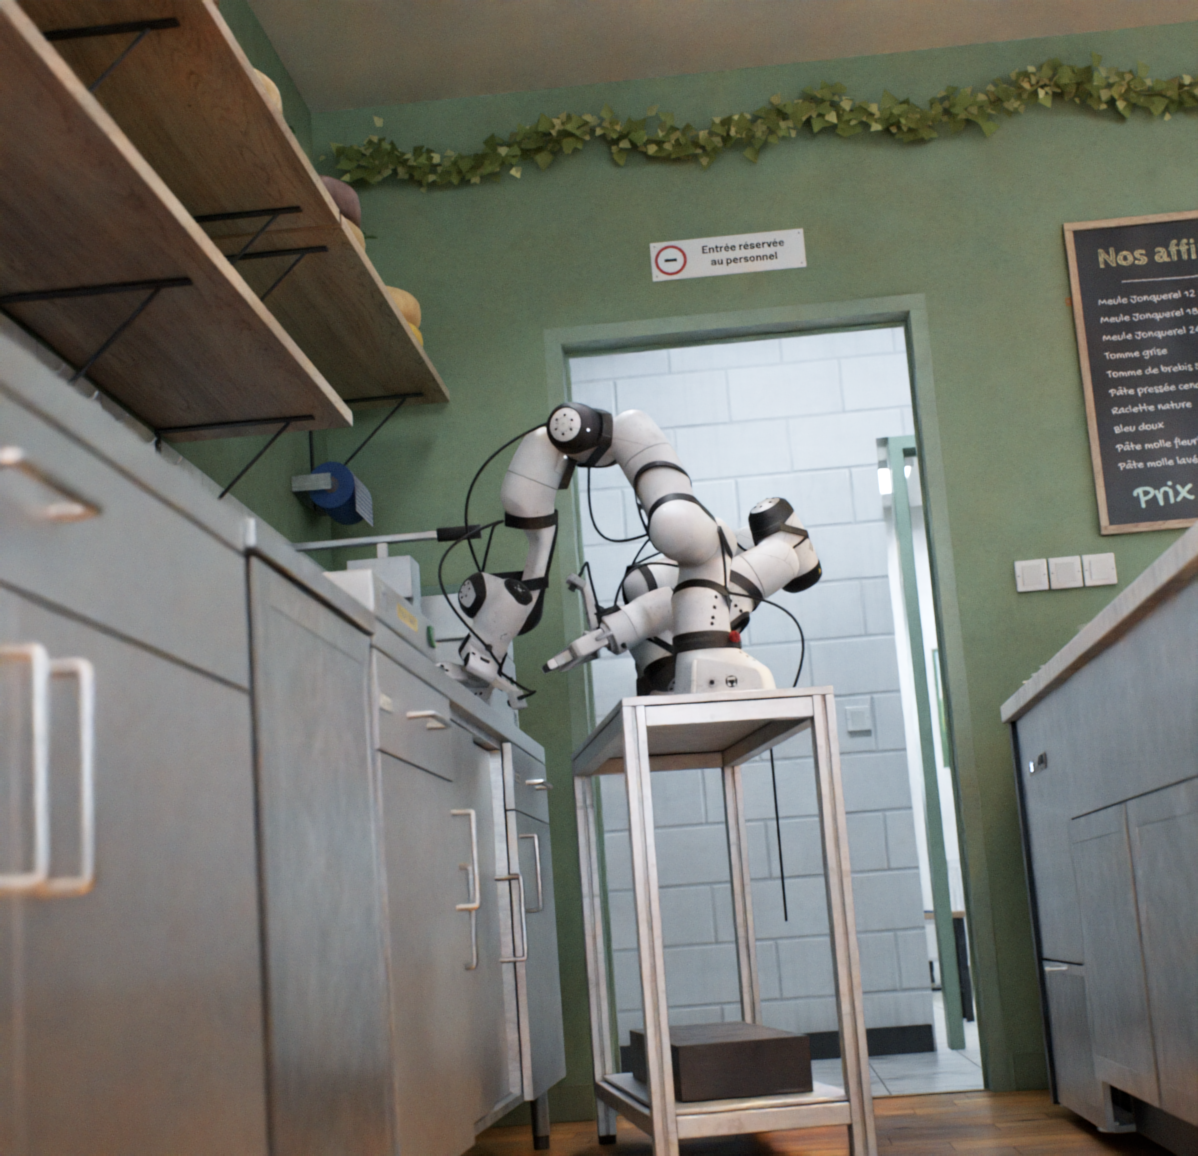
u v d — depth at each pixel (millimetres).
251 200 3636
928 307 5123
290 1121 1888
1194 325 5047
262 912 1871
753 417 6704
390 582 3822
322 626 2224
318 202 3670
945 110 5218
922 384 5087
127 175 2457
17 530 1307
